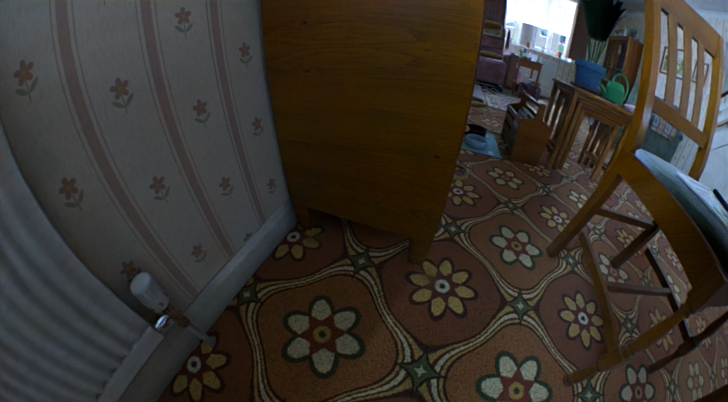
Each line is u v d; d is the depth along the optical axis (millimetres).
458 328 478
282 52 392
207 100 345
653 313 378
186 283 386
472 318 496
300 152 537
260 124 498
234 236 508
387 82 367
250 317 484
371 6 292
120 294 240
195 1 231
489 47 2993
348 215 607
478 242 690
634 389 232
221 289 474
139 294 232
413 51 319
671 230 177
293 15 336
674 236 168
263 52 424
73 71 108
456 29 273
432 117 376
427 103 364
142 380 249
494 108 2073
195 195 380
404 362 422
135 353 218
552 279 563
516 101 2546
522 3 2694
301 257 637
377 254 654
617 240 667
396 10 285
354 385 383
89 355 138
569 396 298
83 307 146
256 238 575
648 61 206
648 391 202
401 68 343
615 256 562
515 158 1142
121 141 216
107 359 165
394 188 499
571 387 313
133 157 243
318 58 379
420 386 380
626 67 1912
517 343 431
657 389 188
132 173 247
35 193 95
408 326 488
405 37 308
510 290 549
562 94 1036
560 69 3086
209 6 259
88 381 118
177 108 293
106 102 174
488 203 846
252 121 471
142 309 283
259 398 341
